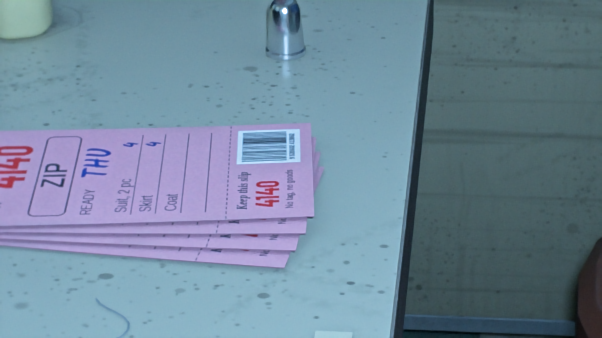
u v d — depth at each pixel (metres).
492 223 1.617
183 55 0.732
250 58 0.727
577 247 1.620
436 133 1.577
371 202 0.612
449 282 1.655
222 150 0.637
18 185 0.616
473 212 1.614
